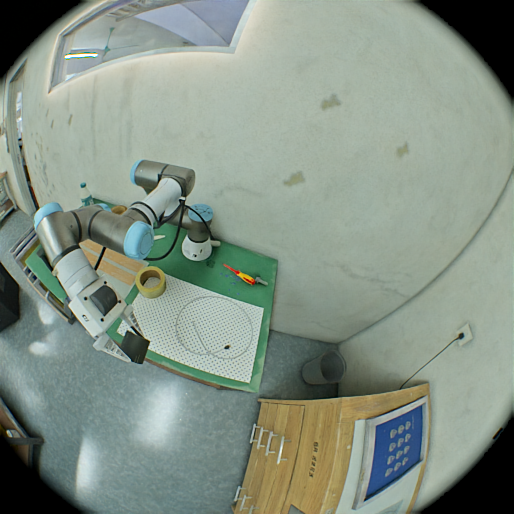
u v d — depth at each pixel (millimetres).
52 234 144
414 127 304
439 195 415
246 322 582
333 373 1110
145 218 264
